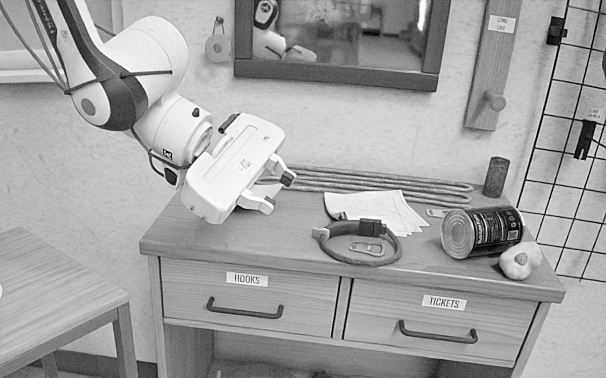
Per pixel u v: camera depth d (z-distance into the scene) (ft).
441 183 3.857
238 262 2.958
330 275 2.943
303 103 3.883
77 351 5.897
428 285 2.792
